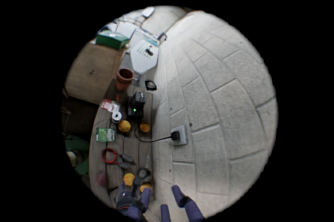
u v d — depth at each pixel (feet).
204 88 0.948
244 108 0.518
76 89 1.643
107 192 0.611
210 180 0.573
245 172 0.343
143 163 1.335
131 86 1.847
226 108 0.674
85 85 1.708
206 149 0.743
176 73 1.591
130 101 1.514
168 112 1.470
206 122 0.832
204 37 1.082
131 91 1.797
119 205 0.274
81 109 2.230
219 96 0.760
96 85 1.909
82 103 2.319
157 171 1.287
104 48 0.898
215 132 0.718
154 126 1.774
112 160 0.982
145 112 1.868
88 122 2.381
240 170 0.391
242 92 0.546
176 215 0.582
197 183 0.665
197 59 1.155
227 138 0.601
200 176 0.677
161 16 3.494
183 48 1.649
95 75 1.556
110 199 0.578
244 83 0.527
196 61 1.167
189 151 0.906
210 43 0.944
